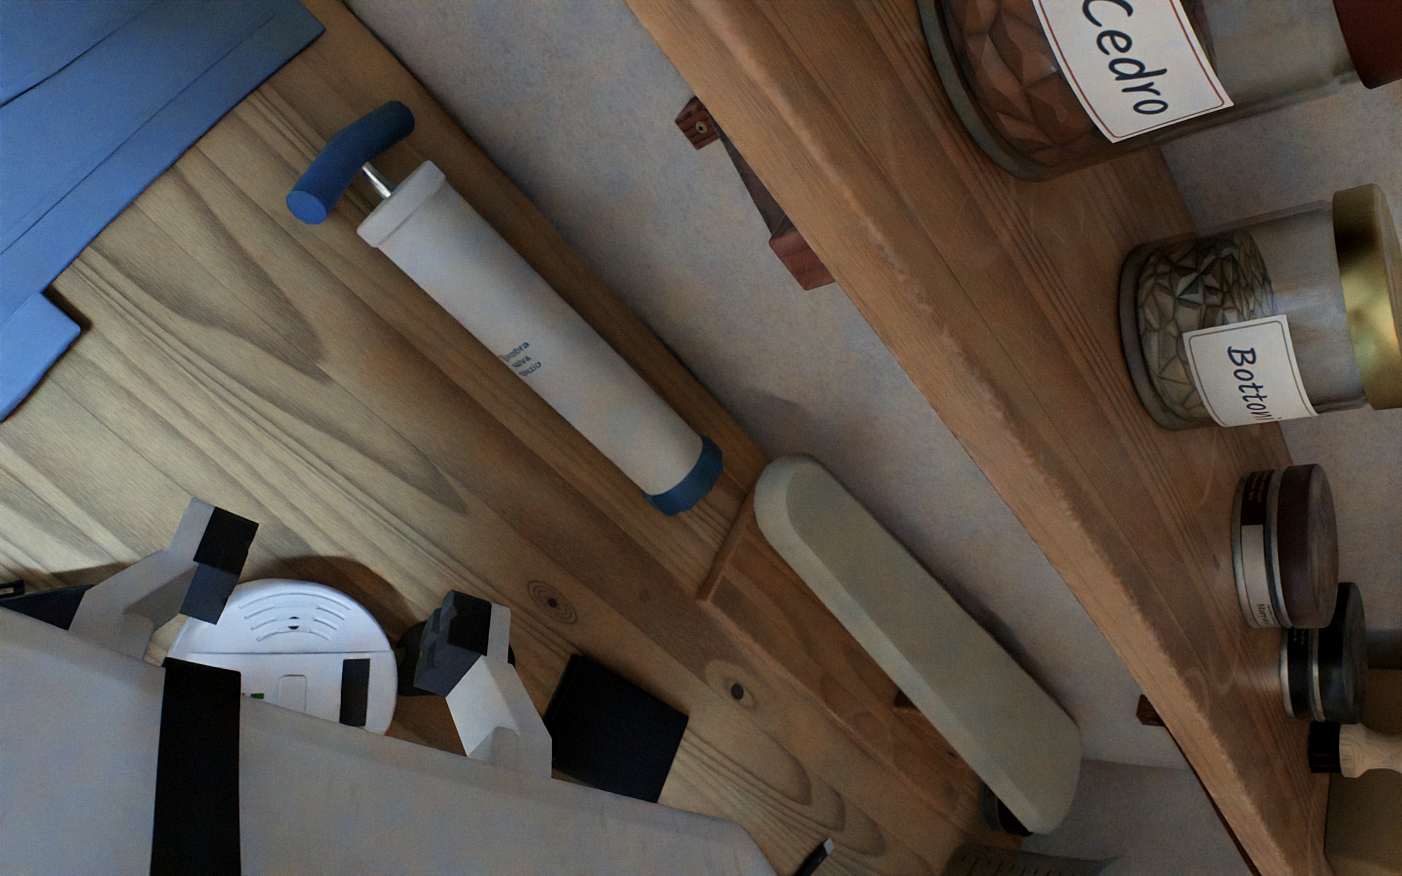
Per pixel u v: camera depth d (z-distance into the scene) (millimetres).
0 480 351
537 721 181
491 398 528
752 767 638
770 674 661
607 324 595
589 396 519
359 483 469
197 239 425
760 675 654
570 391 516
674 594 607
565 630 544
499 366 535
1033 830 714
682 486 558
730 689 632
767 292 541
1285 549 337
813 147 192
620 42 439
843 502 574
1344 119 304
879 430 604
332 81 483
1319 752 432
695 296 576
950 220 226
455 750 487
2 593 347
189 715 127
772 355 590
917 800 767
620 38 437
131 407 396
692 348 625
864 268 213
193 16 425
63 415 374
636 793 550
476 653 186
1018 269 249
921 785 747
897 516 684
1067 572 280
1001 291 240
